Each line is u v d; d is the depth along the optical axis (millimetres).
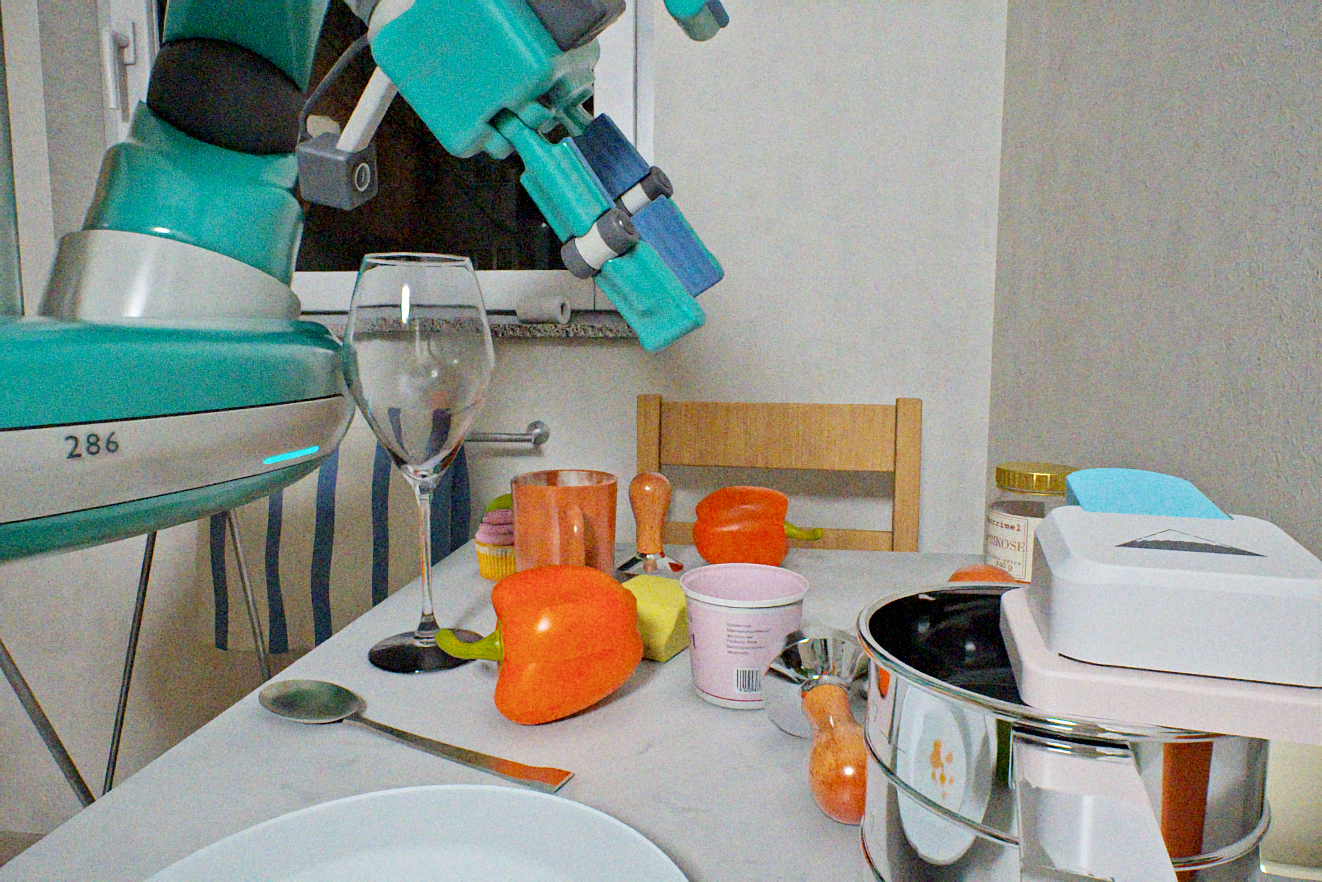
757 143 1199
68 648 1421
